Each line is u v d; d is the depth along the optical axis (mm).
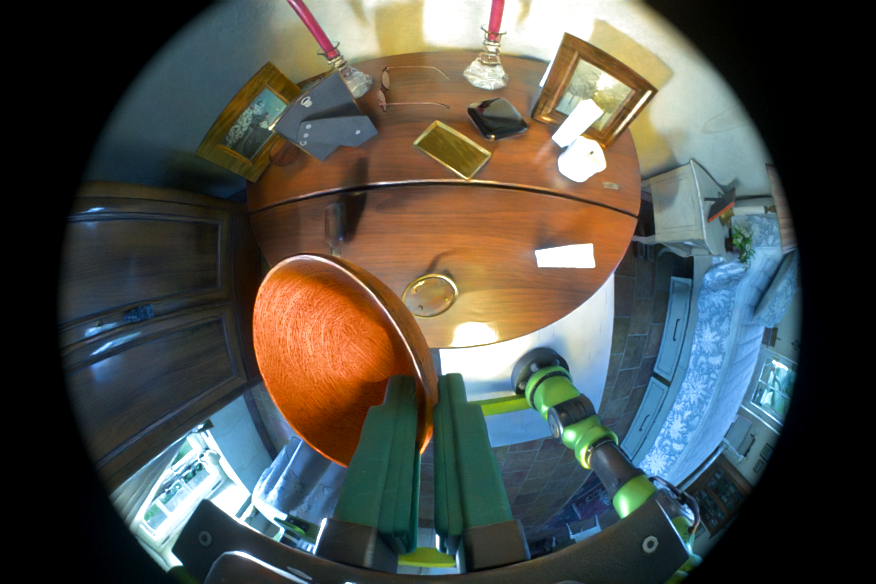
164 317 405
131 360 214
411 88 301
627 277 969
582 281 346
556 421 331
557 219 331
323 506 930
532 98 280
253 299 996
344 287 112
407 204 352
